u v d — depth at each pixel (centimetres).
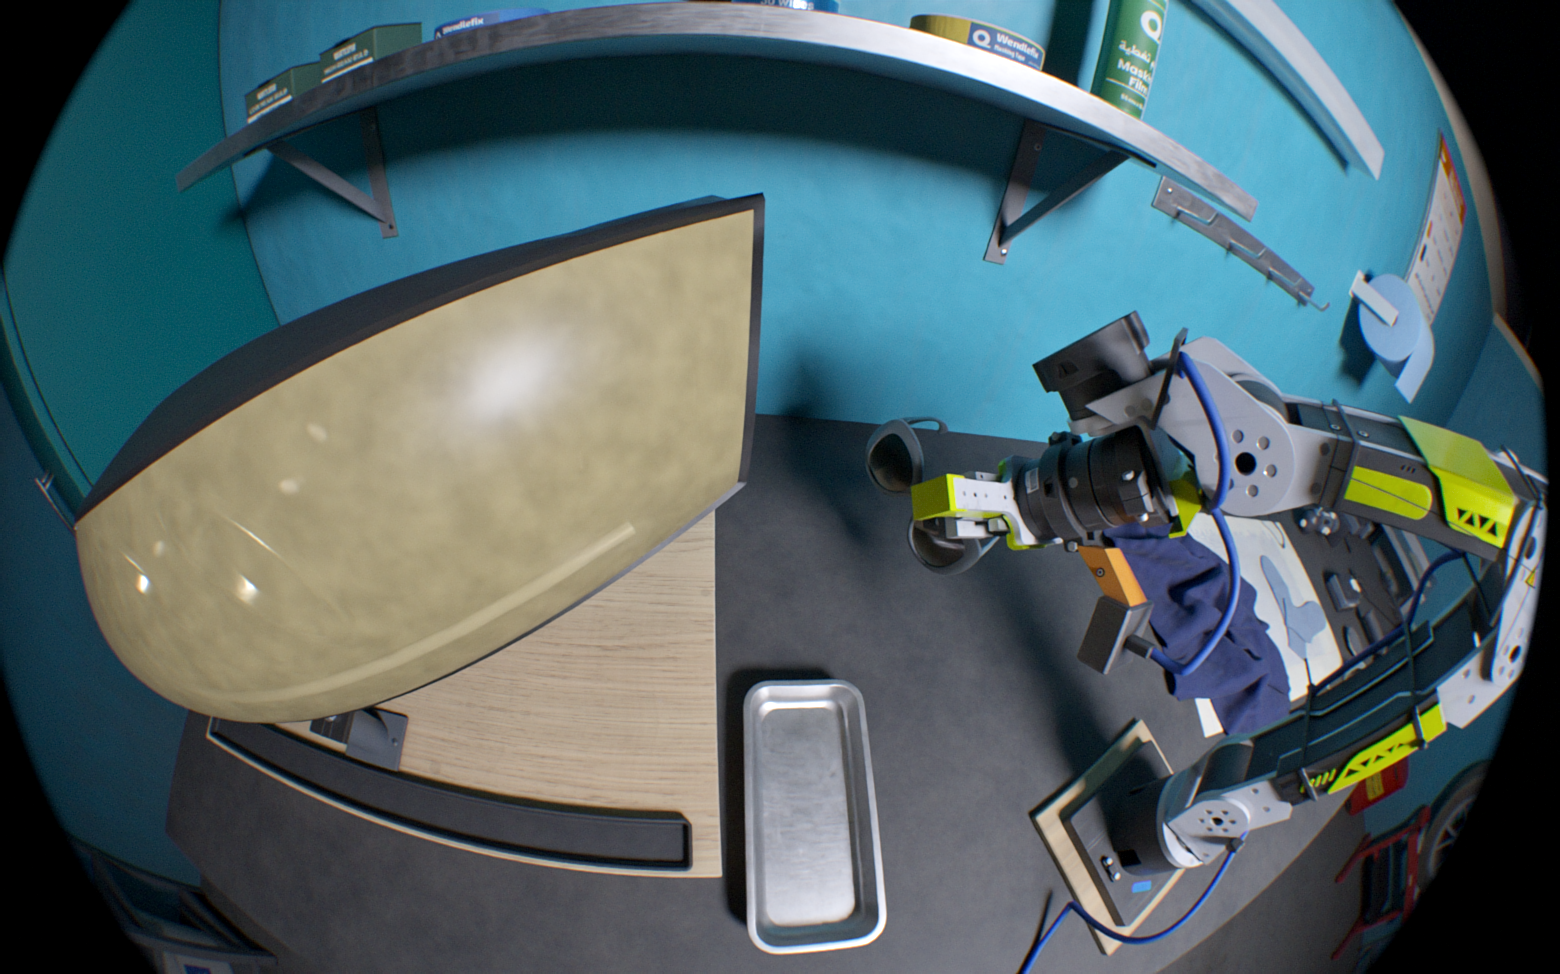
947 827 30.4
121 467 7.4
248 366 11.6
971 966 21.1
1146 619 21.5
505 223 45.4
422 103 33.1
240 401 9.9
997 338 56.3
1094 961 18.8
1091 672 40.6
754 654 41.0
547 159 40.5
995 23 28.9
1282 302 43.9
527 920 22.0
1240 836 14.8
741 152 41.3
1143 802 25.1
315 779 22.7
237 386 10.2
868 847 27.8
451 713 31.0
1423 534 5.5
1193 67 25.1
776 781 32.7
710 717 34.5
